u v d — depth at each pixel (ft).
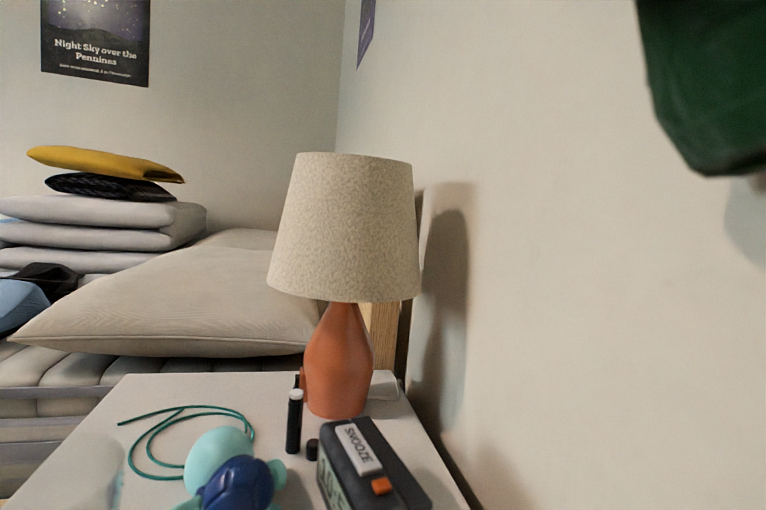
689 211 0.653
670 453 0.661
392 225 1.318
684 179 0.665
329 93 6.317
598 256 0.839
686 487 0.632
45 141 5.527
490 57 1.368
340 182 1.269
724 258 0.596
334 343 1.467
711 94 0.437
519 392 1.089
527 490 1.030
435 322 1.726
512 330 1.140
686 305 0.649
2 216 5.536
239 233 4.687
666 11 0.490
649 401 0.704
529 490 1.021
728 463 0.575
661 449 0.677
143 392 1.574
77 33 5.431
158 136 5.843
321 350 1.471
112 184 4.114
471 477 1.328
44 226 3.689
